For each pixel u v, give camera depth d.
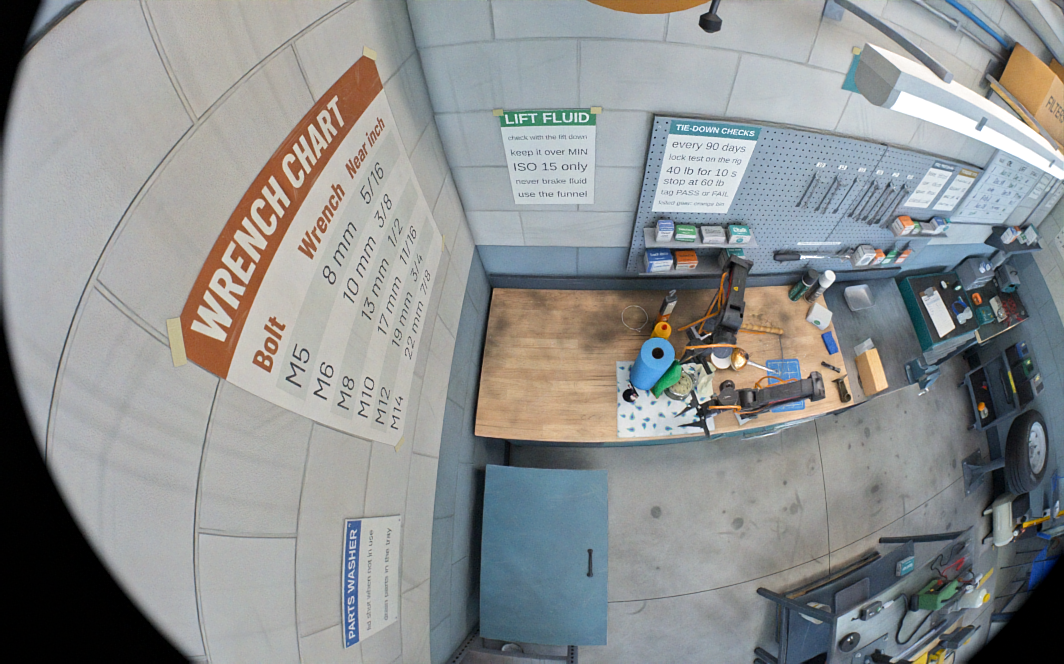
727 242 1.194
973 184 0.959
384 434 0.595
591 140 0.980
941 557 0.510
